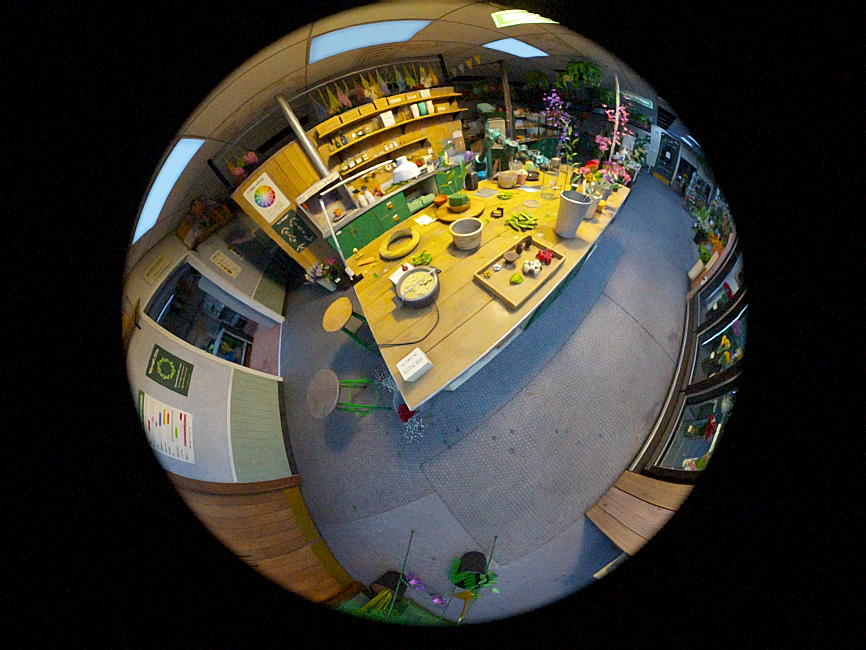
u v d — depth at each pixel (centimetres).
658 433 38.1
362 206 173.1
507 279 57.8
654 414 52.5
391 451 108.3
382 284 77.8
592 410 81.5
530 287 53.3
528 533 47.0
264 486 60.6
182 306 157.8
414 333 58.2
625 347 91.1
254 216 124.6
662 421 41.2
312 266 220.4
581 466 63.8
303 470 107.2
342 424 129.6
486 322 52.5
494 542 47.0
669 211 124.8
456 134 191.8
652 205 150.0
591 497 45.8
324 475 102.9
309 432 131.2
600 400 82.3
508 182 94.1
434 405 121.0
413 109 127.1
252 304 197.9
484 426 102.6
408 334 58.7
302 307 257.1
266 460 84.9
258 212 125.5
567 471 66.1
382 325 64.3
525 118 225.5
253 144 92.5
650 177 213.0
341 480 99.0
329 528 67.4
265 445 96.5
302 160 121.4
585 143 393.8
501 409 105.5
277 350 219.8
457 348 50.8
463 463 92.0
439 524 67.9
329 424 132.2
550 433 85.5
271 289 260.7
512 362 121.3
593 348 103.0
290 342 217.5
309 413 143.7
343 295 231.6
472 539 55.3
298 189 142.4
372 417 127.5
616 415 70.9
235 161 88.9
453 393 122.2
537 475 72.6
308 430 132.7
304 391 161.0
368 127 134.1
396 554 51.9
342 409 100.3
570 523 39.5
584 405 85.9
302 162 123.1
